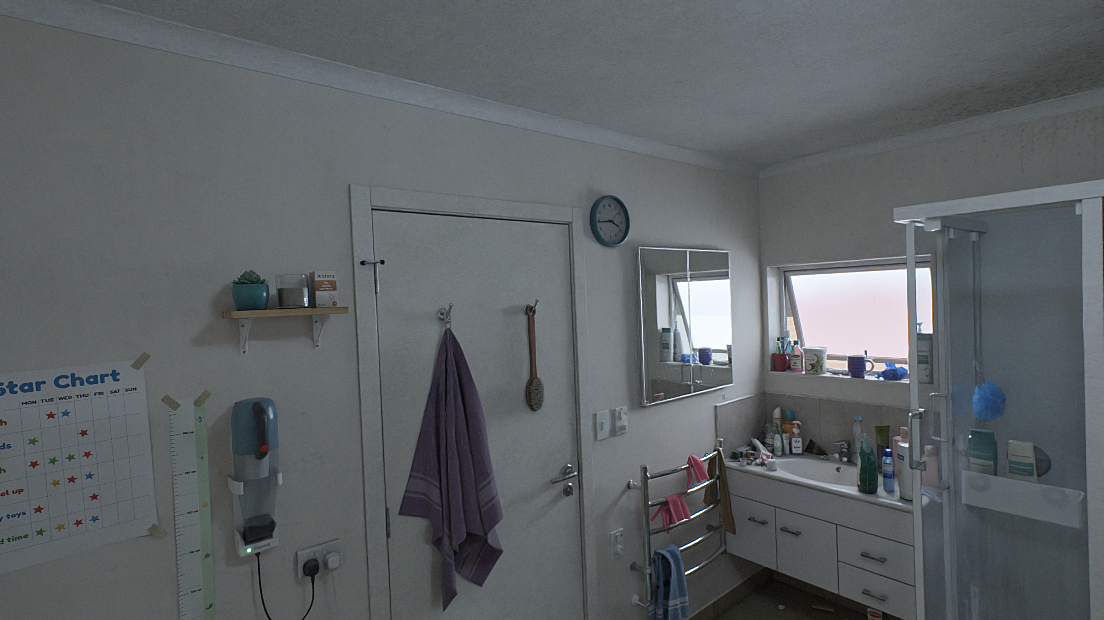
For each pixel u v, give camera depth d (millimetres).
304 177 1541
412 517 1749
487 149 1939
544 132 2102
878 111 2191
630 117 2131
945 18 1446
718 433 2838
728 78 1783
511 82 1741
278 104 1499
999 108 2225
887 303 2860
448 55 1534
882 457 2578
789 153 2806
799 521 2554
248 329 1381
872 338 2988
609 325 2335
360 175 1644
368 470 1641
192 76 1373
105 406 1259
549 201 2123
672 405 2611
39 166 1193
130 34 1288
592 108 2011
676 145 2556
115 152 1275
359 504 1635
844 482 2693
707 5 1325
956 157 2423
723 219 2904
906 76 1835
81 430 1231
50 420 1199
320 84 1566
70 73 1227
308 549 1522
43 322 1195
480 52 1523
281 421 1498
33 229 1186
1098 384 1440
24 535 1173
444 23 1358
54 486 1204
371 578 1645
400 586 1722
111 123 1271
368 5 1264
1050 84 1978
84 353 1237
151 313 1315
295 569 1519
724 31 1460
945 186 2458
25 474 1174
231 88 1427
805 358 2981
